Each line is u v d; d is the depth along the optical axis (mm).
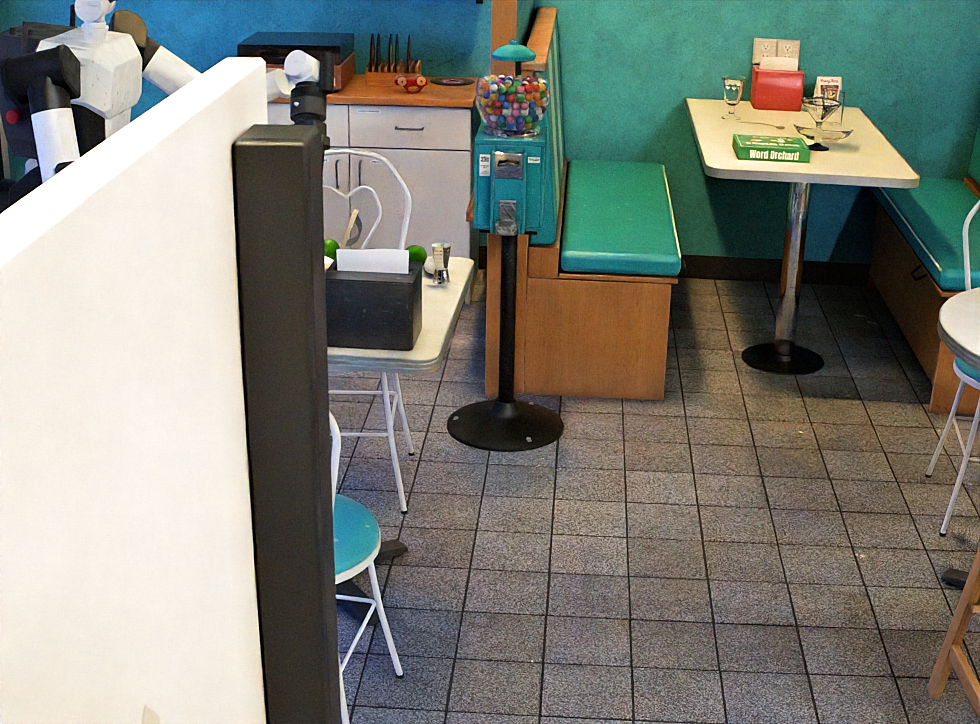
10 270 313
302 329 537
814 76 5403
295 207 518
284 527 573
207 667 510
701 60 5403
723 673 3146
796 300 4822
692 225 5676
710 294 5583
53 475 347
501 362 4251
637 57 5412
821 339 5148
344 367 2844
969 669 2888
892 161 4584
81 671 372
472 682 3091
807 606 3419
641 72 5435
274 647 598
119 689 406
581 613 3368
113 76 3038
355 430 4300
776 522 3820
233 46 5469
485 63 5452
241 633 563
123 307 397
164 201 432
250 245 525
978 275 4355
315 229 531
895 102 5425
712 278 5757
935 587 3513
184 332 463
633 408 4512
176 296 451
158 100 5571
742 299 5537
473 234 5431
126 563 410
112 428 392
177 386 457
